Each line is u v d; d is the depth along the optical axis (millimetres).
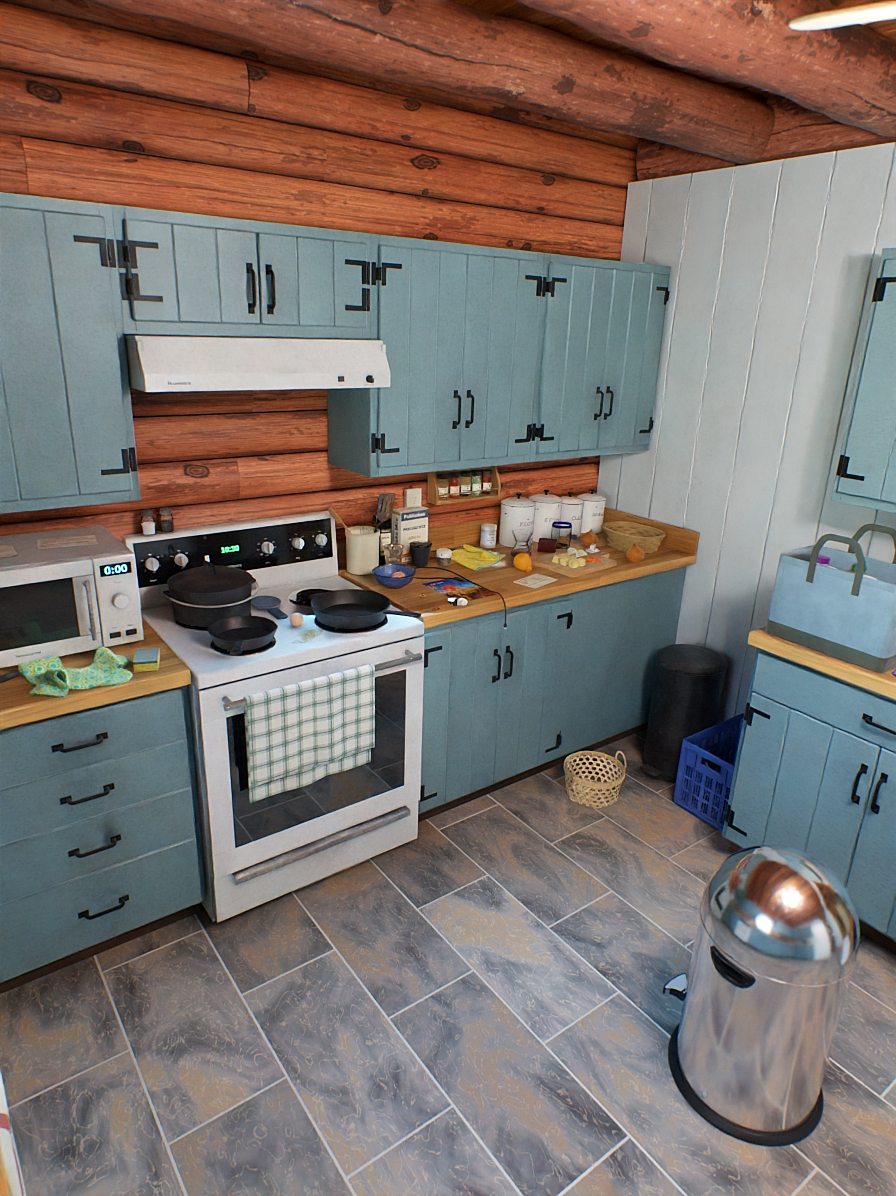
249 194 2443
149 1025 2090
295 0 1735
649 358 3280
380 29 1865
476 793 3133
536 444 3056
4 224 1823
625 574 3110
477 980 2272
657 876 2733
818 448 2875
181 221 2067
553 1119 1881
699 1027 1887
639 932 2475
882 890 2324
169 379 2040
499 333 2774
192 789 2264
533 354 2896
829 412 2819
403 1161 1774
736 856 1867
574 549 3252
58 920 2110
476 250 2640
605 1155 1805
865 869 2357
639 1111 1908
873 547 2776
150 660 2079
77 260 1933
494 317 2741
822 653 2361
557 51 2178
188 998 2177
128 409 2126
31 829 1992
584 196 3241
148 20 2160
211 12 1688
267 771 2239
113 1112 1860
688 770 3067
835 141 2642
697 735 3105
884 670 2230
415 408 2655
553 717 3141
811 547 2529
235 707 2118
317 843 2505
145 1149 1780
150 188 2276
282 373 2220
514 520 3332
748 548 3185
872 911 2362
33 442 1993
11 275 1861
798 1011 1715
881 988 2295
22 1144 1781
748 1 1727
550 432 3064
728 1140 1847
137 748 2101
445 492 3181
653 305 3201
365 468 2669
